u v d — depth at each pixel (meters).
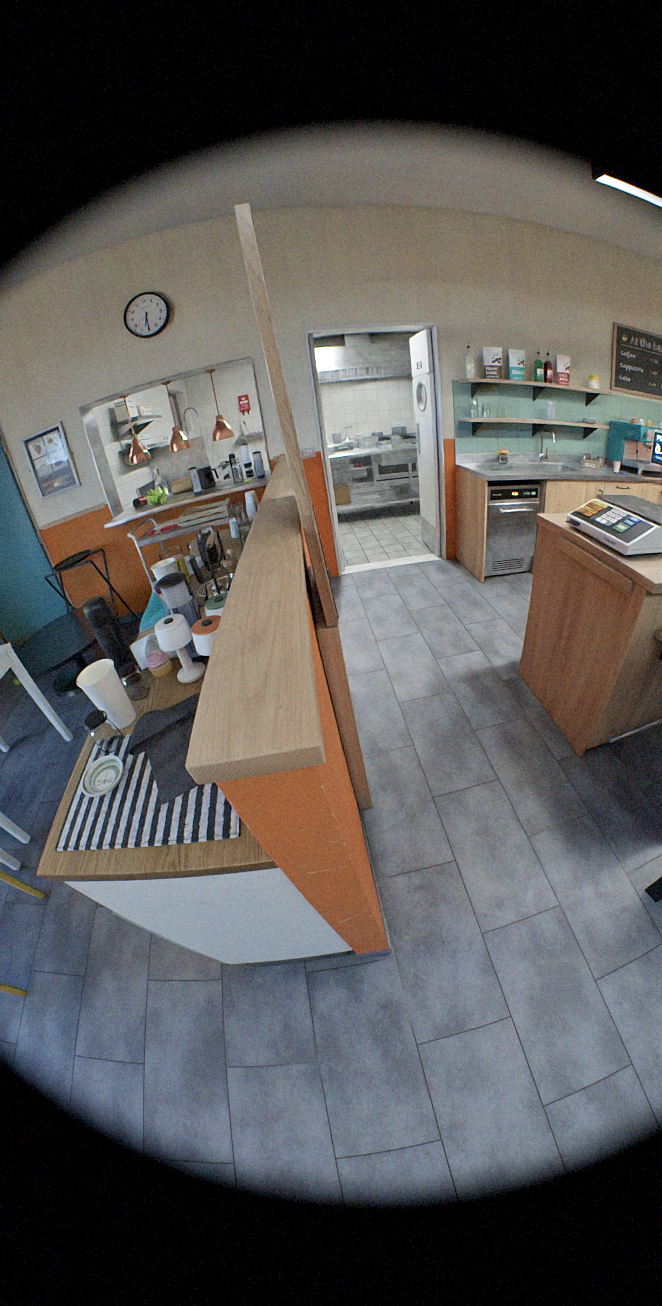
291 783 0.350
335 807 0.443
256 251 0.413
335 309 1.968
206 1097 0.620
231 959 0.875
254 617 0.488
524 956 0.948
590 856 1.188
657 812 1.265
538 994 0.840
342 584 3.160
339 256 1.716
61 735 1.937
